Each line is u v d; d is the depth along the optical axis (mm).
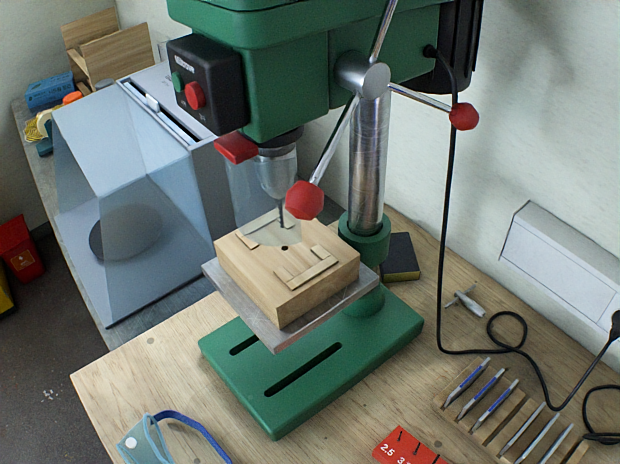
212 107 337
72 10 1722
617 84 469
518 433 542
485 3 566
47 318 1820
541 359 681
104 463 1352
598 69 481
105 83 1271
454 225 841
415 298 790
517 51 567
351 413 636
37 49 1707
